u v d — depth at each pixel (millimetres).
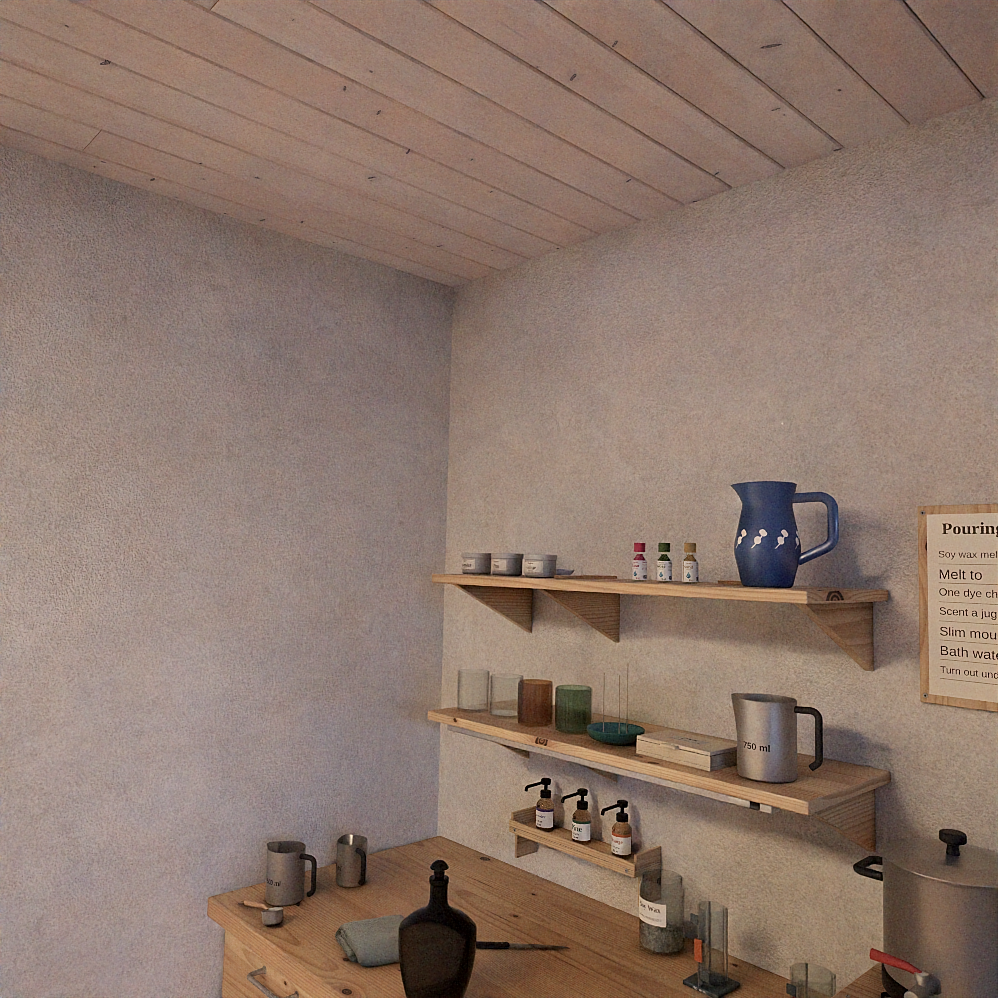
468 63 1280
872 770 1372
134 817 1687
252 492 1892
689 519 1702
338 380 2060
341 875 1839
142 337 1737
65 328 1635
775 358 1585
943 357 1363
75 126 1499
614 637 1796
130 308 1722
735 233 1670
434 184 1696
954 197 1368
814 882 1458
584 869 1838
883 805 1382
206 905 1781
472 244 2012
